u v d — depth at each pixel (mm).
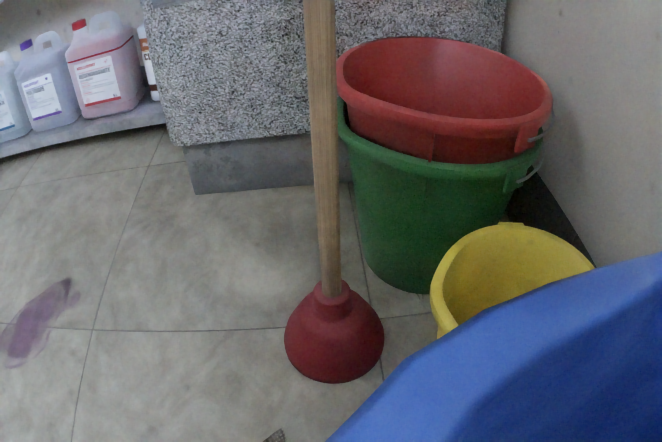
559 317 94
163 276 661
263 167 790
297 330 514
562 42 479
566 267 424
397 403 80
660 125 316
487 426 100
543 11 506
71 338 556
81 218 778
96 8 908
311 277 658
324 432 468
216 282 653
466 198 463
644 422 207
